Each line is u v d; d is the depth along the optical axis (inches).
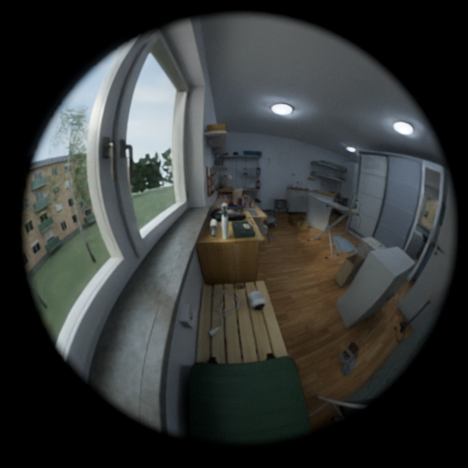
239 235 30.04
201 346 16.28
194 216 36.15
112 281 8.52
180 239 23.57
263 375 7.69
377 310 24.48
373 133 35.17
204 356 14.38
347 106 26.61
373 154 54.35
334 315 33.79
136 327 6.94
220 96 43.14
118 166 9.47
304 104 42.38
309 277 56.37
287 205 149.71
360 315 22.45
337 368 13.42
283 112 55.38
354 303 27.66
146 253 18.19
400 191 36.42
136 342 5.50
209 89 31.76
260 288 30.90
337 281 48.64
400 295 22.93
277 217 139.14
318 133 81.51
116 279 9.29
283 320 37.13
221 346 16.76
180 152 33.02
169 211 29.37
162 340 6.74
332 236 96.54
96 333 3.39
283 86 30.43
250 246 30.49
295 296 46.90
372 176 63.93
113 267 9.51
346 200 136.44
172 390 4.10
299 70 16.31
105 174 7.57
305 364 19.50
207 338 18.11
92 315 3.89
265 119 75.45
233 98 46.12
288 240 92.04
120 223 11.23
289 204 144.16
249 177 137.86
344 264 45.32
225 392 5.49
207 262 31.32
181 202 38.52
